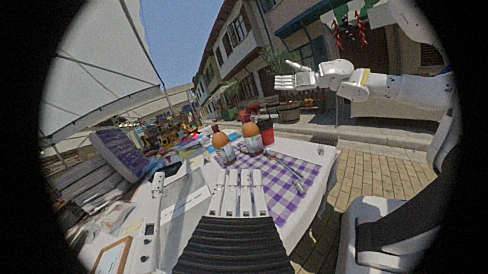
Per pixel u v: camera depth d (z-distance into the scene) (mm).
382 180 531
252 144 380
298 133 2077
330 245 371
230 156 382
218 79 7303
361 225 216
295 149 373
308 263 330
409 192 297
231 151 387
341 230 314
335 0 942
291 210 169
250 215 92
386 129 914
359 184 638
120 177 345
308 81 314
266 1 1872
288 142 442
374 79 167
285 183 241
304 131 1938
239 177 299
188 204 229
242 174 149
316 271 274
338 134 1387
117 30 320
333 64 236
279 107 2447
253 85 5140
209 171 395
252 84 5154
